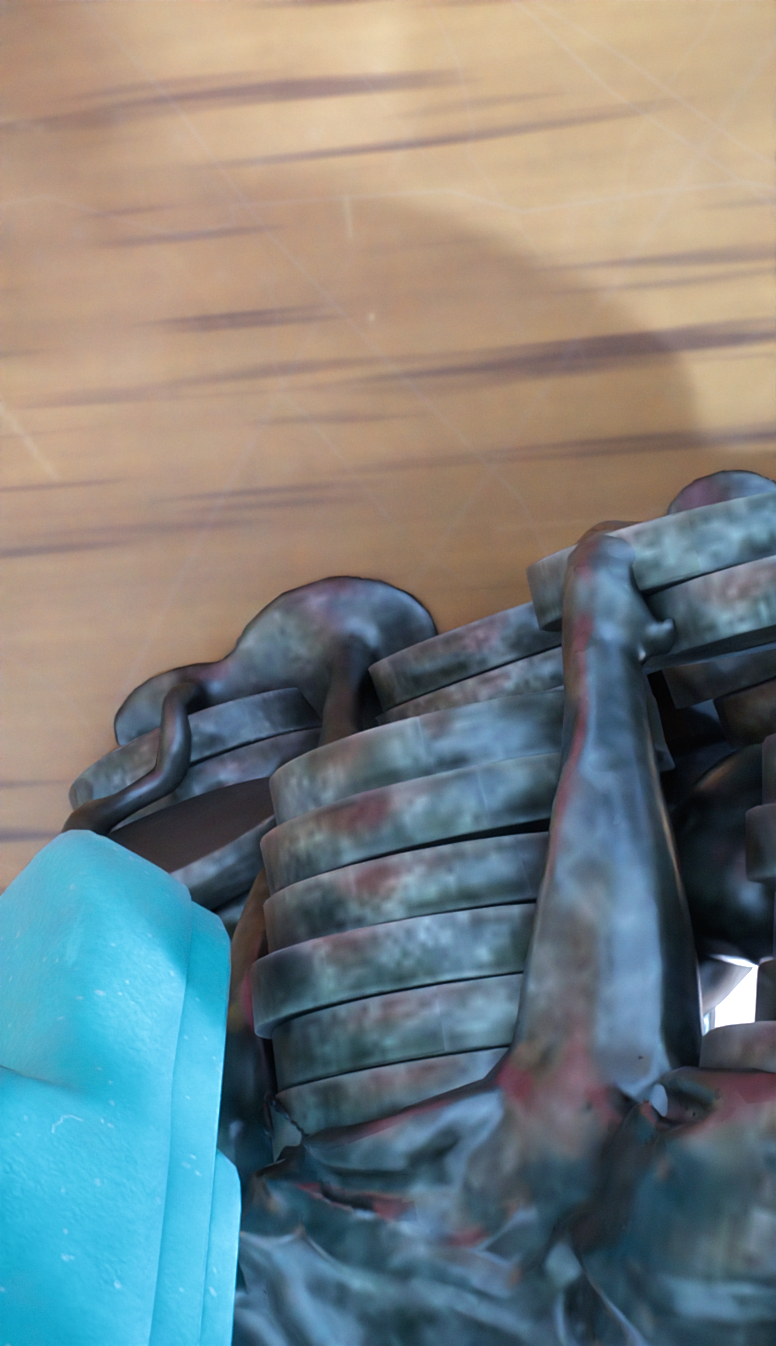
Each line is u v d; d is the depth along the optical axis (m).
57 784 0.227
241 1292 0.154
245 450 0.215
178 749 0.210
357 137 0.206
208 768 0.213
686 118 0.200
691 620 0.150
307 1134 0.146
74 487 0.219
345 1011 0.146
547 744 0.152
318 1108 0.146
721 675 0.177
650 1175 0.124
